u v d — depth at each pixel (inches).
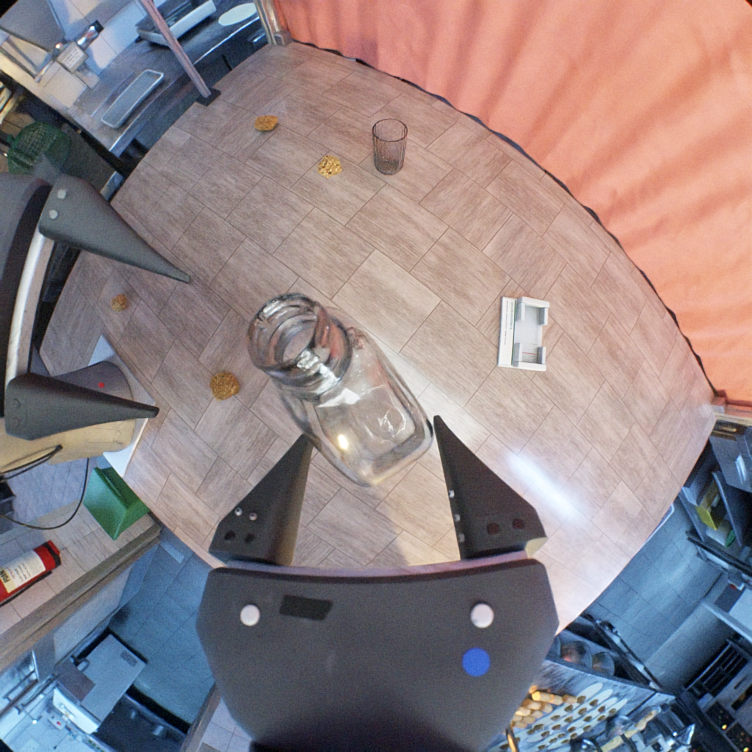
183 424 19.02
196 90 19.29
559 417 18.91
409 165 17.92
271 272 18.41
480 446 19.02
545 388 18.79
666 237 13.52
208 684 59.32
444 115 17.58
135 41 15.32
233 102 17.40
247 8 15.65
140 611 57.38
